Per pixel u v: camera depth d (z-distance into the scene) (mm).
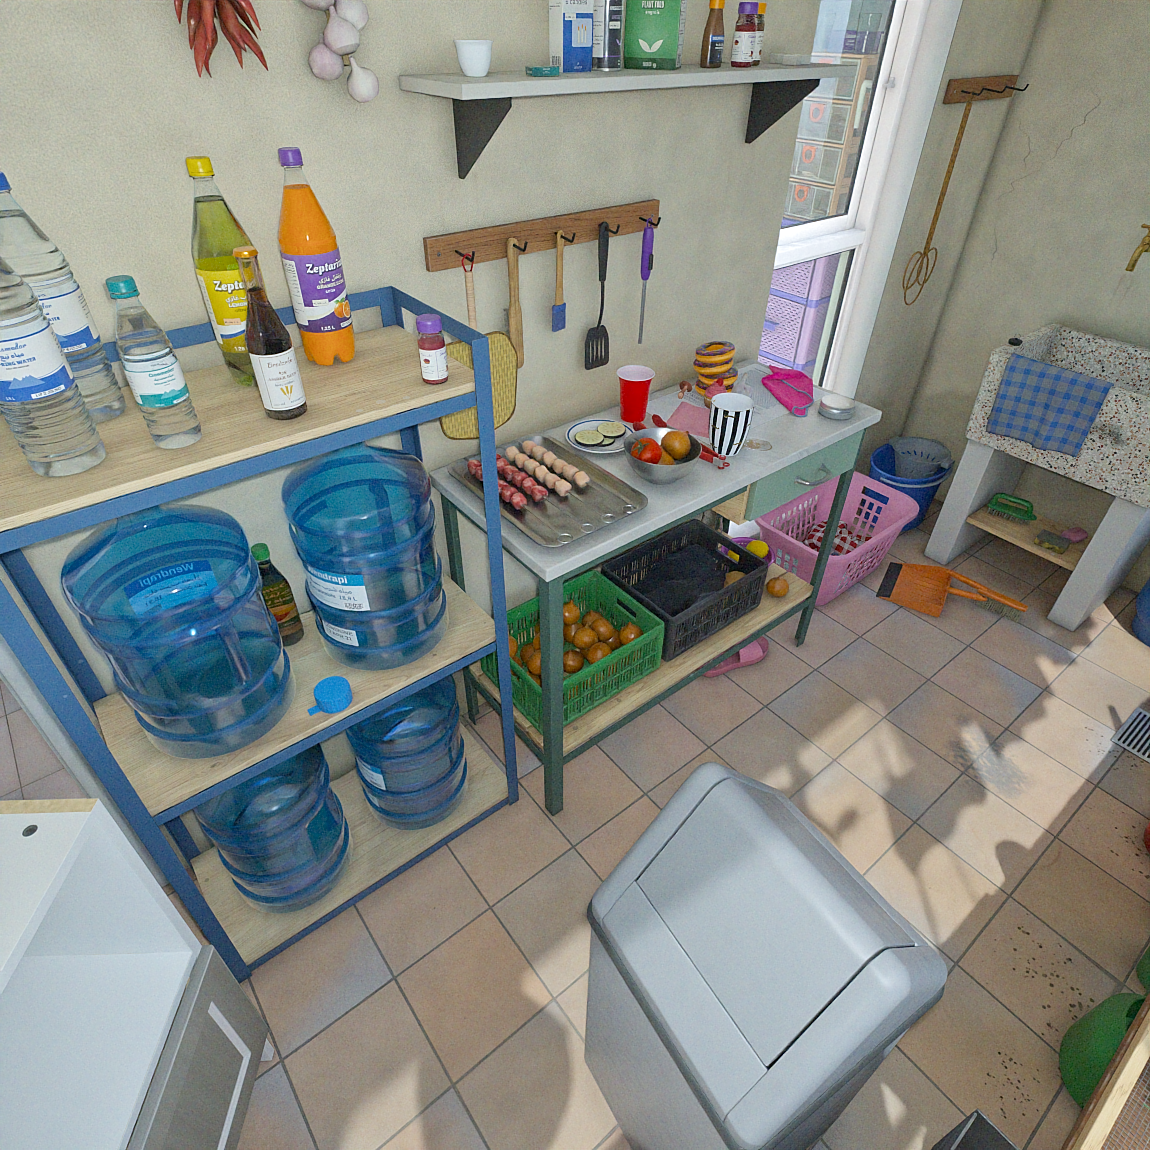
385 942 1603
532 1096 1379
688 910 924
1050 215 2382
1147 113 2100
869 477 2864
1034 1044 1457
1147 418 2005
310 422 1031
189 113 1019
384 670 1420
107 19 919
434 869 1740
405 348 1259
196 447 969
